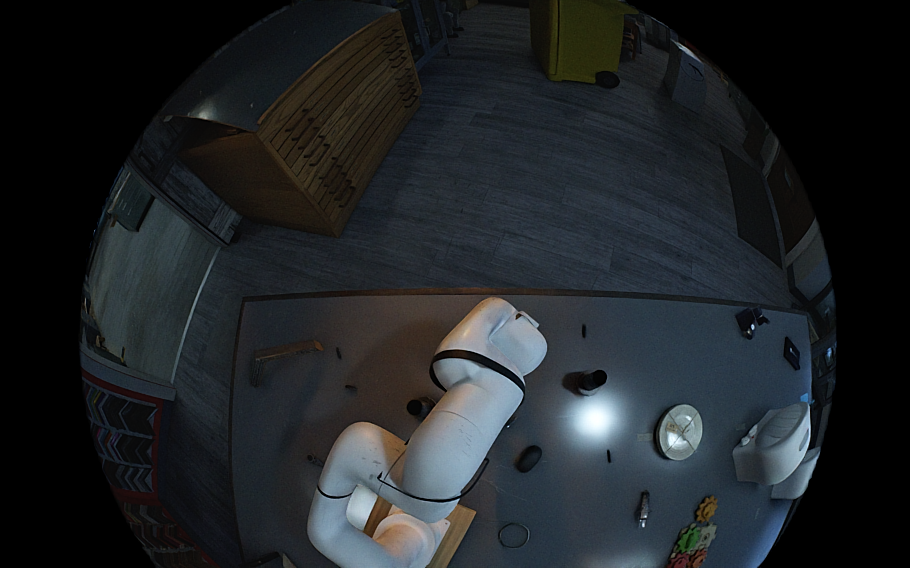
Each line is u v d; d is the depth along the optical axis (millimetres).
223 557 1547
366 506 755
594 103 2001
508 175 1896
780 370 682
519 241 1791
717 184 1754
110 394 1110
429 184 1937
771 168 1505
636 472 702
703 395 717
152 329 2030
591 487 710
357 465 414
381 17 1111
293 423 819
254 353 702
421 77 2241
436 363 448
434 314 840
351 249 1894
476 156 1953
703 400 714
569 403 760
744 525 589
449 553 693
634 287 1668
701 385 724
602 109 1980
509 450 752
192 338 1926
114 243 2709
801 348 674
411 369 817
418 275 1808
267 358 722
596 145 1898
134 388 1393
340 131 1461
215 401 1796
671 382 738
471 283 1766
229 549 1561
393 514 660
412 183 1953
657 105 1972
